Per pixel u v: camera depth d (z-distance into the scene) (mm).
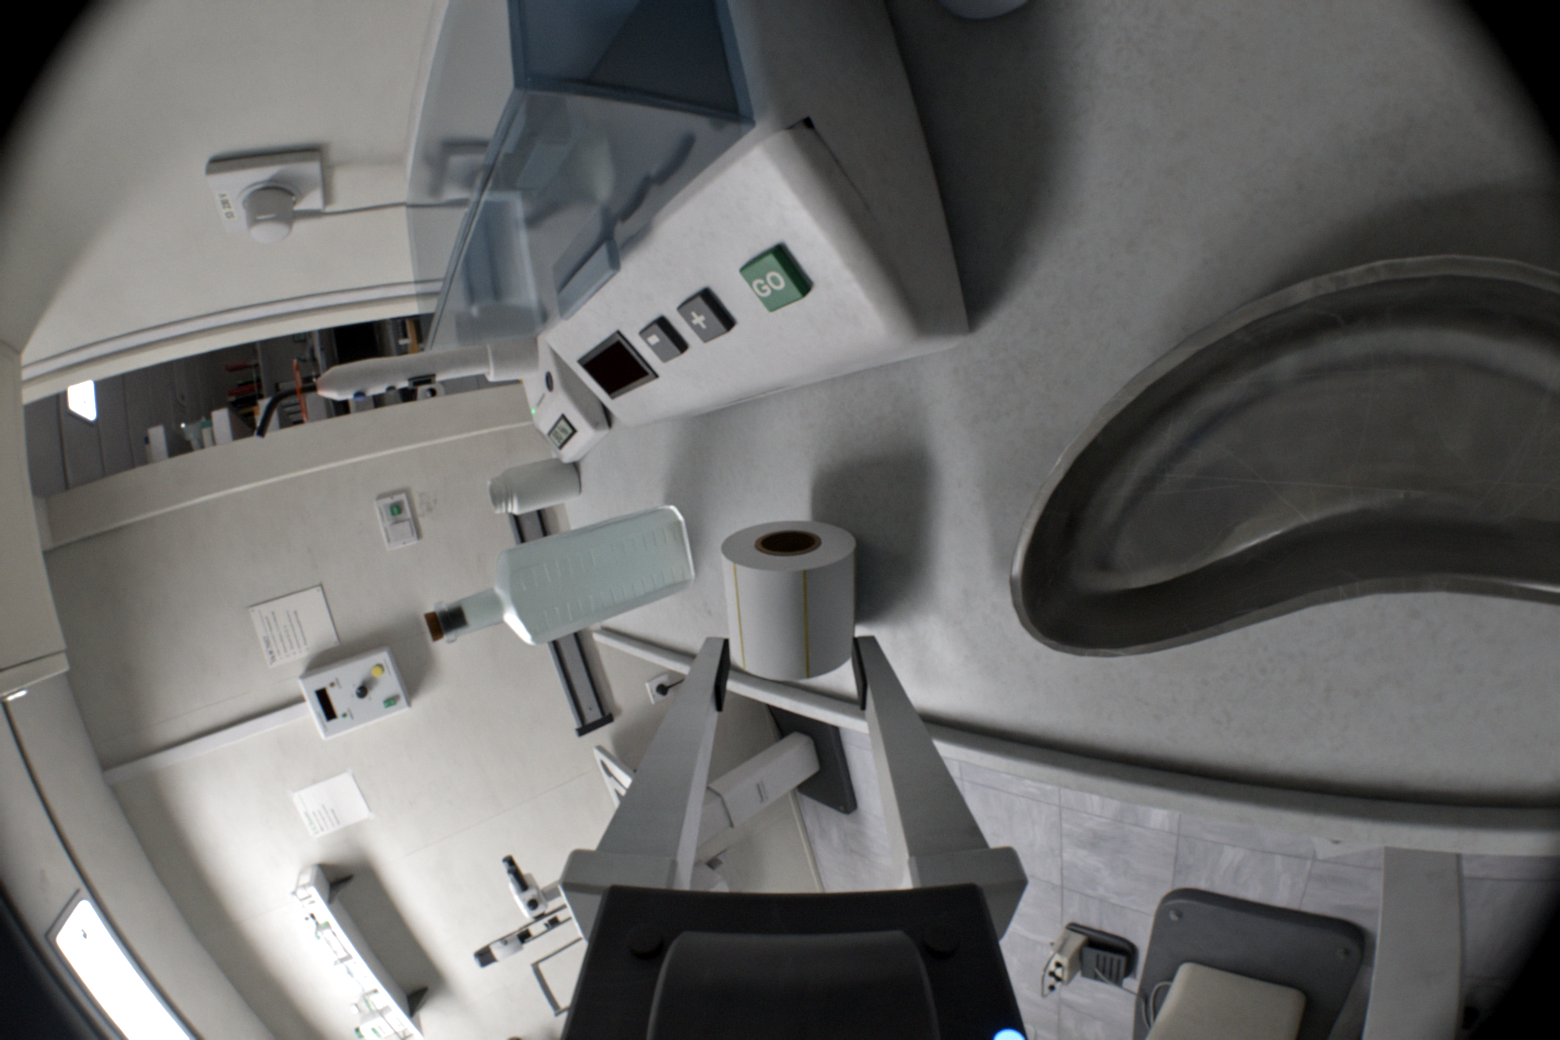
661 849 111
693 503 366
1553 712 59
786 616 226
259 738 1044
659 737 151
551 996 1183
